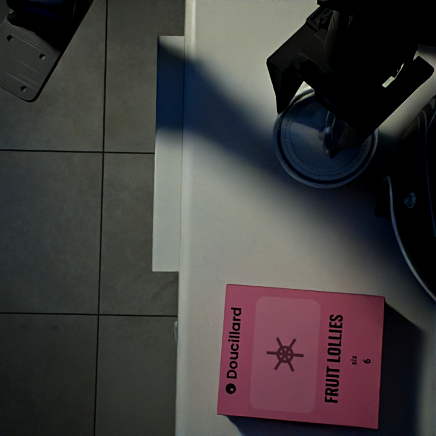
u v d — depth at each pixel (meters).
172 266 0.974
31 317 1.809
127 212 1.815
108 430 1.791
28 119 1.832
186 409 0.947
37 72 0.962
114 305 1.805
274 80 0.841
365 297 0.899
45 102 1.833
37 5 0.834
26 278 1.813
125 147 1.823
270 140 0.961
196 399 0.947
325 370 0.896
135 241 1.811
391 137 0.957
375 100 0.804
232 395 0.897
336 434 0.941
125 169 1.820
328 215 0.954
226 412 0.897
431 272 0.747
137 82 1.830
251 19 0.969
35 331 1.807
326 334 0.898
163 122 0.984
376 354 0.896
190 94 0.968
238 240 0.956
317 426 0.942
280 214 0.956
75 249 1.814
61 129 1.829
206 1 0.972
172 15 1.836
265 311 0.901
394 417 0.940
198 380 0.948
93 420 1.793
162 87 0.986
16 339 1.807
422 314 0.946
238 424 0.944
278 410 0.895
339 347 0.897
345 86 0.787
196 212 0.959
